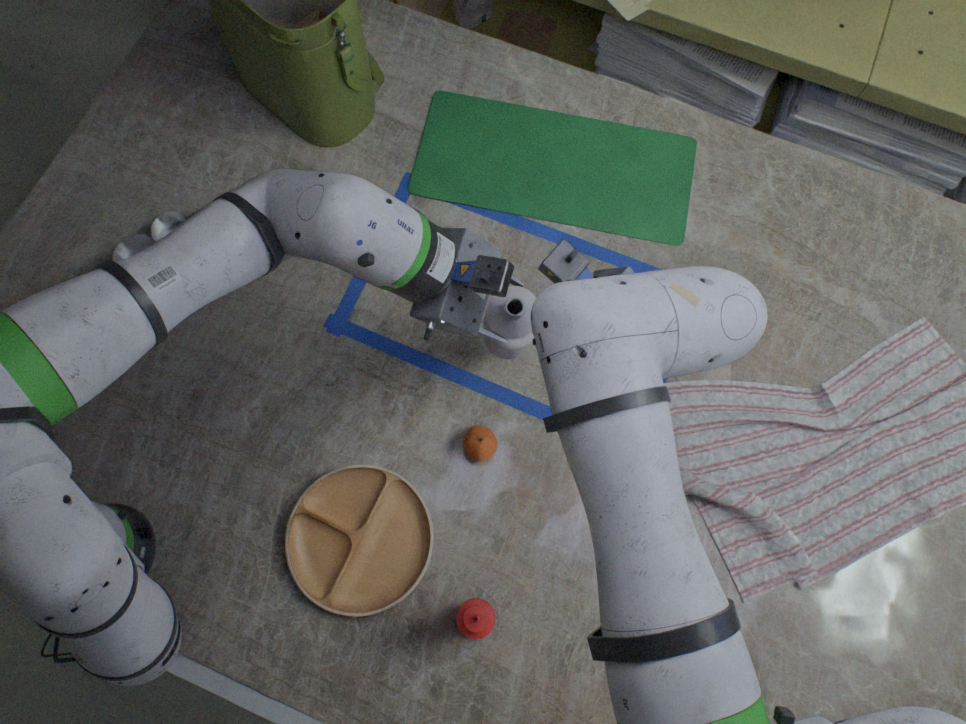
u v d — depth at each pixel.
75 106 2.557
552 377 0.694
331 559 1.264
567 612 1.249
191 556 1.271
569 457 0.692
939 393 1.355
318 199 0.837
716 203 1.504
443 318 0.977
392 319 1.415
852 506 1.307
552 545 1.284
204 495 1.304
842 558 1.278
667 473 0.662
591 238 1.475
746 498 1.261
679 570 0.635
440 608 1.249
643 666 0.620
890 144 1.852
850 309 1.433
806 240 1.480
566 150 1.535
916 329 1.417
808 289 1.445
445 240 0.947
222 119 1.555
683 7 1.745
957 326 1.424
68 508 0.697
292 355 1.390
